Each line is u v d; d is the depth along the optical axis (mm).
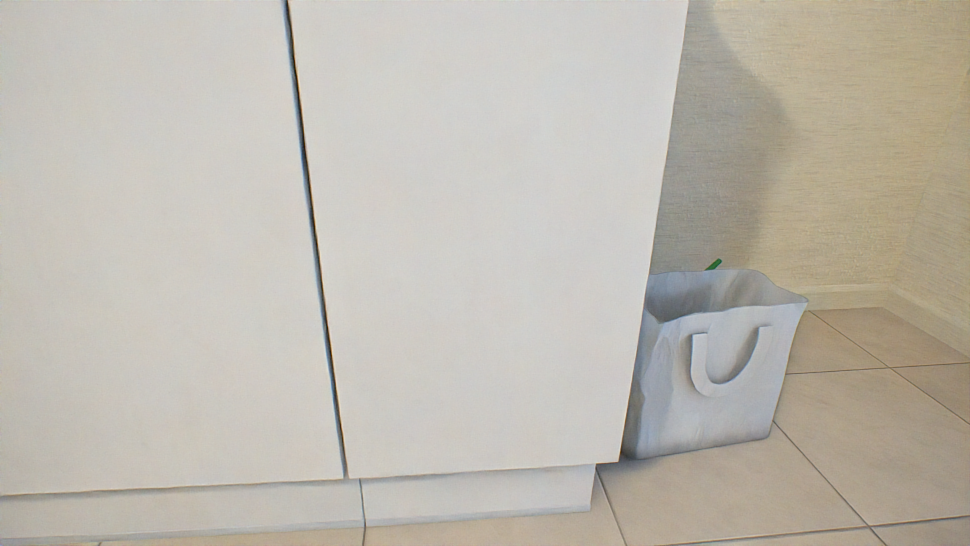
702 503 685
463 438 523
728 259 1137
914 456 763
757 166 1055
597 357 498
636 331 490
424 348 476
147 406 475
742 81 983
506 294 461
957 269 1045
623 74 394
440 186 417
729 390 729
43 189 389
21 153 377
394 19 365
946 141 1061
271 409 488
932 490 703
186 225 410
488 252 443
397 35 369
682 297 814
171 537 628
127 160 386
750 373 723
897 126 1048
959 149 1035
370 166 405
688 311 834
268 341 459
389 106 388
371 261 437
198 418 485
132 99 370
